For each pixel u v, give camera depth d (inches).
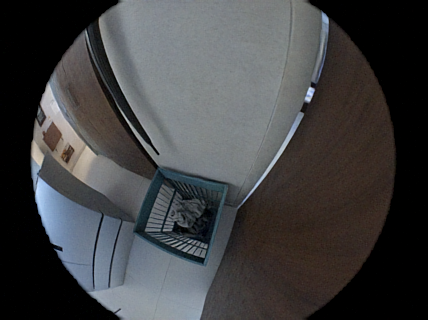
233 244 20.31
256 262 6.74
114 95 7.26
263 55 4.70
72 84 5.87
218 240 31.65
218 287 12.92
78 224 9.49
